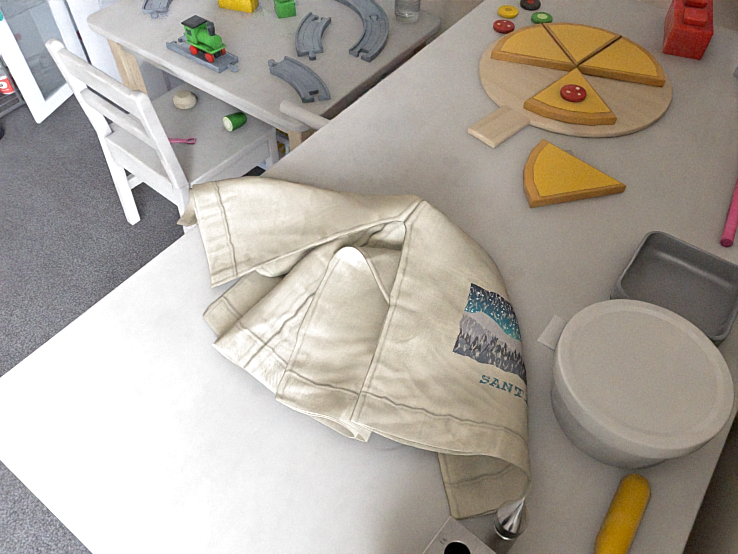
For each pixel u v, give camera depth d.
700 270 0.437
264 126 1.348
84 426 0.362
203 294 0.426
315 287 0.406
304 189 0.462
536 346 0.401
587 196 0.488
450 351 0.376
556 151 0.514
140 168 1.297
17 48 1.569
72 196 1.585
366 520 0.329
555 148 0.516
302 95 1.081
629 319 0.356
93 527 0.326
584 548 0.321
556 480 0.344
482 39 0.646
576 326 0.351
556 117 0.544
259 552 0.318
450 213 0.479
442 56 0.624
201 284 0.432
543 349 0.400
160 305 0.419
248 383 0.382
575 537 0.325
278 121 1.066
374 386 0.360
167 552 0.318
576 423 0.340
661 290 0.429
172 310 0.417
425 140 0.537
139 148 1.295
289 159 0.519
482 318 0.389
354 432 0.348
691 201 0.491
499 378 0.364
